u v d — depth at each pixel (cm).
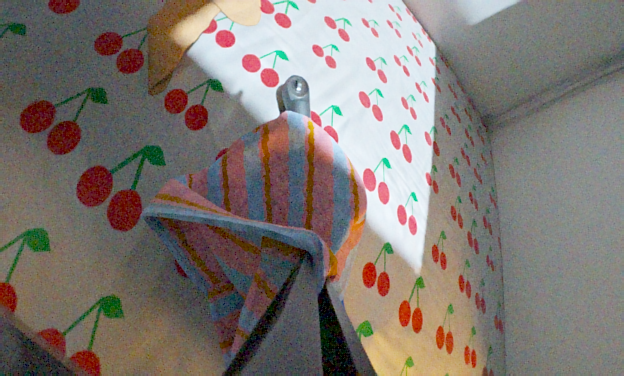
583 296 24.1
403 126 30.2
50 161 10.7
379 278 20.9
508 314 32.4
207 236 12.8
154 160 14.2
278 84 21.4
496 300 32.7
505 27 38.6
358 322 18.5
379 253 21.7
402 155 28.1
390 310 20.5
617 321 20.1
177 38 17.0
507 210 41.4
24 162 10.0
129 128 13.8
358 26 32.5
